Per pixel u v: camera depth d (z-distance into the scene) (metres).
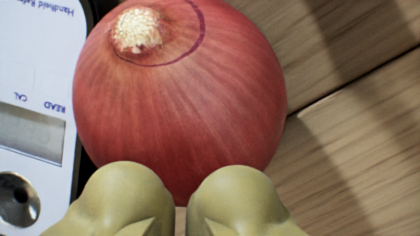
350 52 0.227
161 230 0.134
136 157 0.184
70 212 0.135
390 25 0.220
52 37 0.240
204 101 0.177
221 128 0.180
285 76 0.238
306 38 0.231
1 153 0.265
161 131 0.178
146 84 0.175
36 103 0.251
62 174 0.257
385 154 0.233
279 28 0.233
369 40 0.224
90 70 0.186
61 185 0.259
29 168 0.262
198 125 0.178
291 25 0.231
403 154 0.231
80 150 0.249
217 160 0.184
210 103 0.178
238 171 0.133
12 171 0.265
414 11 0.216
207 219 0.131
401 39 0.220
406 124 0.227
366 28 0.223
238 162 0.188
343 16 0.224
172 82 0.175
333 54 0.229
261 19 0.235
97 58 0.182
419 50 0.219
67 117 0.248
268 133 0.193
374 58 0.225
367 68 0.227
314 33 0.229
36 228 0.270
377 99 0.228
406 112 0.226
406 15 0.217
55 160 0.259
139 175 0.131
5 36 0.248
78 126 0.198
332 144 0.239
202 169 0.185
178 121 0.177
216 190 0.131
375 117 0.230
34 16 0.241
